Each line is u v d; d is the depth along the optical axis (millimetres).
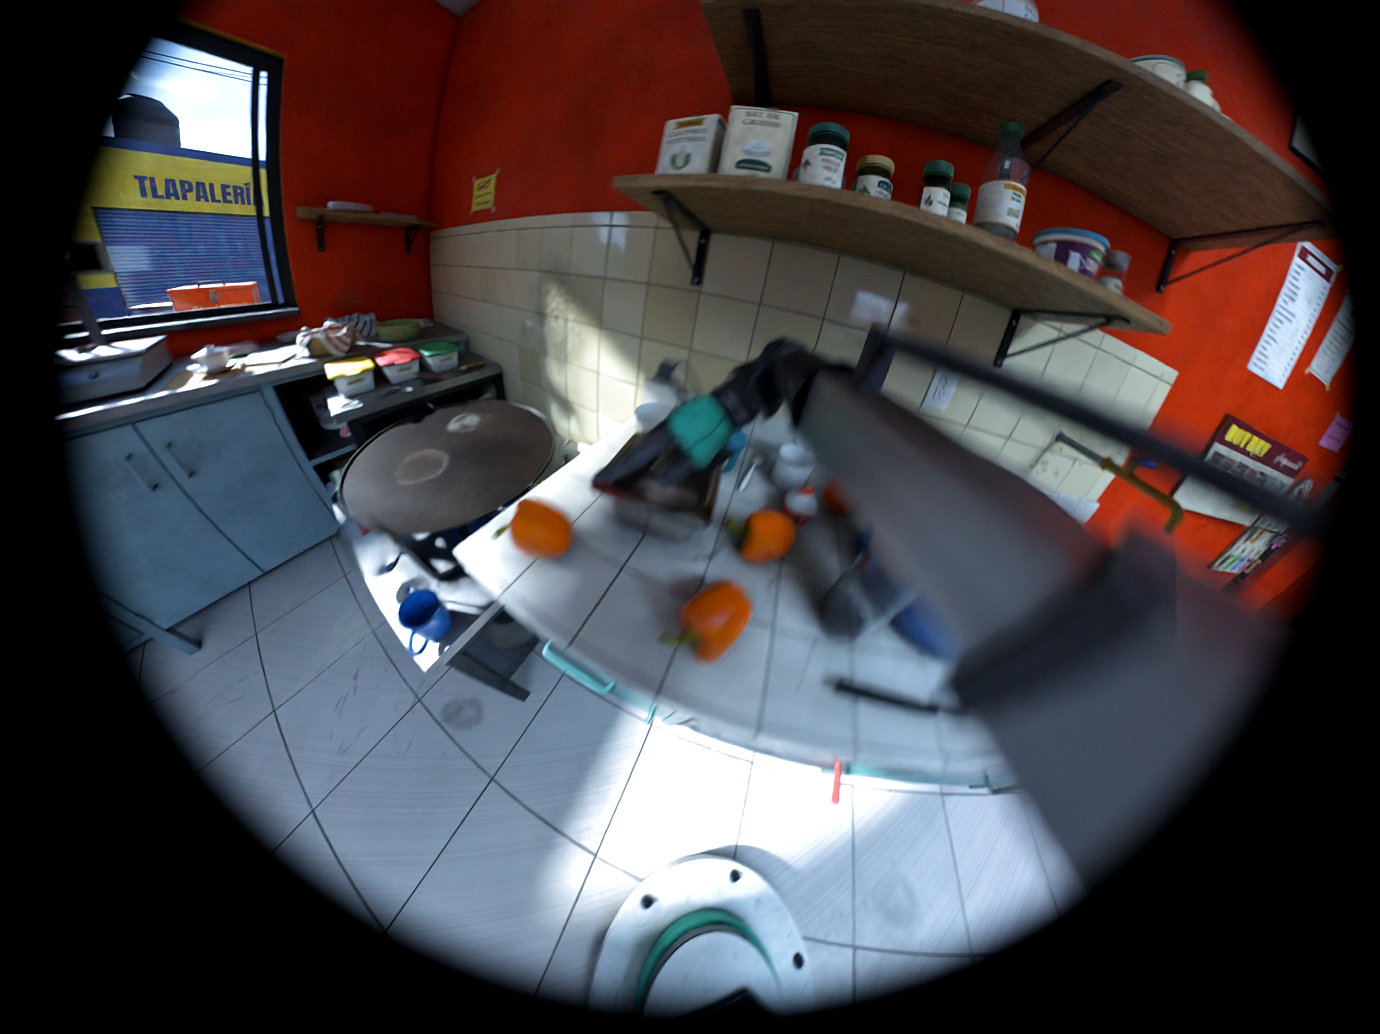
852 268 484
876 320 497
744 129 302
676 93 466
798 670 194
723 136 371
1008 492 63
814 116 404
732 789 308
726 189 299
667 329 662
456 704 337
